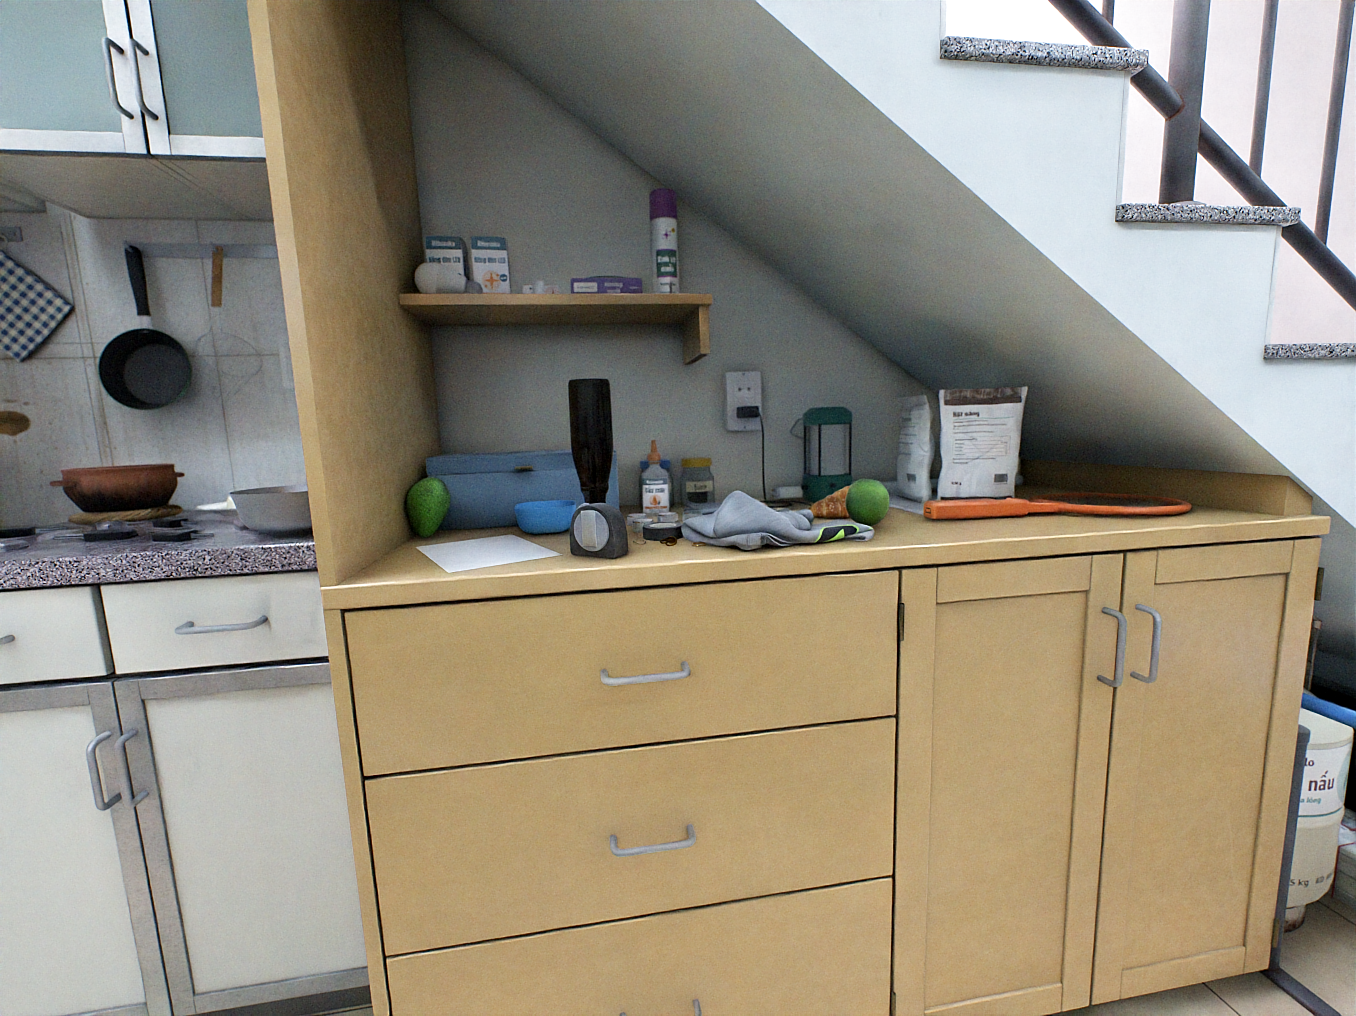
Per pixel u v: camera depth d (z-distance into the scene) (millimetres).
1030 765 873
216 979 985
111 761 907
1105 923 931
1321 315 1870
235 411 1414
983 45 707
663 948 812
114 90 984
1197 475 1023
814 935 848
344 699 696
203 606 898
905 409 1219
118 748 871
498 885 761
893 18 698
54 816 911
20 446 1354
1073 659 859
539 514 940
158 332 1333
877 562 778
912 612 801
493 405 1224
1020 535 824
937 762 846
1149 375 868
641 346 1255
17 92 999
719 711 776
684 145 1037
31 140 1006
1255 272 822
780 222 1084
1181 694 899
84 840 923
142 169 1088
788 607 772
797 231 1078
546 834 762
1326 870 1089
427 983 764
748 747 790
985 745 855
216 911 970
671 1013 828
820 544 810
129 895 939
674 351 1267
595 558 772
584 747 754
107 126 1025
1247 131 1742
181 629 862
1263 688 923
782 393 1317
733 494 822
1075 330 873
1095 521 909
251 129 1059
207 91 1041
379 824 725
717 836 801
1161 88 801
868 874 848
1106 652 860
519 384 1226
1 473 1355
